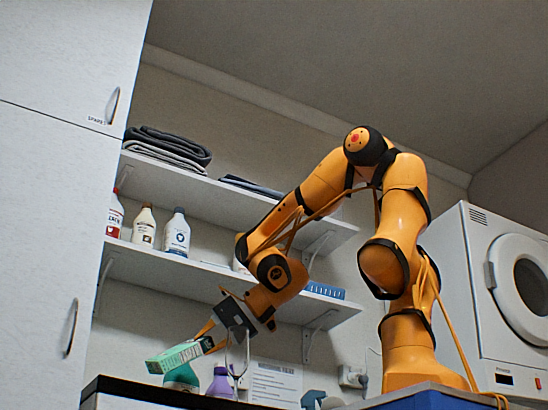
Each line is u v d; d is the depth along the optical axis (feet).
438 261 7.558
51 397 3.886
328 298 6.915
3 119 4.657
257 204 7.182
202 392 6.460
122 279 6.556
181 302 6.850
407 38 7.999
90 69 5.318
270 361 7.044
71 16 5.488
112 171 4.957
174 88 8.270
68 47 5.307
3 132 4.606
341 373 7.367
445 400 3.324
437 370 3.865
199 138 8.081
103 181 4.872
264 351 7.079
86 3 5.654
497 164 9.980
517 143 9.678
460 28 7.803
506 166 9.775
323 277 8.025
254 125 8.683
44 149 4.729
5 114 4.686
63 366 4.030
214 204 7.198
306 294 6.790
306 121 9.195
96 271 4.488
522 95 8.788
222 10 7.692
